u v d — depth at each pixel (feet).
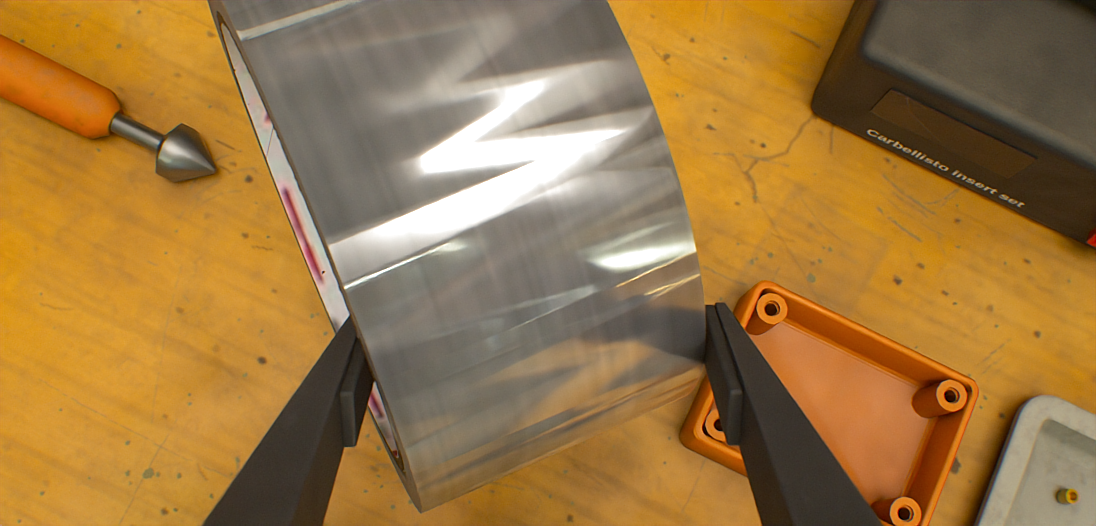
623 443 1.167
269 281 1.171
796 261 1.222
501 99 0.572
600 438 1.166
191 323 1.155
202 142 1.160
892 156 1.256
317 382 0.581
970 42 1.110
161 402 1.137
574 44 0.583
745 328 1.188
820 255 1.225
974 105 1.101
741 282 1.212
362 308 0.558
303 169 0.552
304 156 0.553
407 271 0.561
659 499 1.159
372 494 1.136
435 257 0.564
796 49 1.272
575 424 0.656
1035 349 1.224
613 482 1.158
